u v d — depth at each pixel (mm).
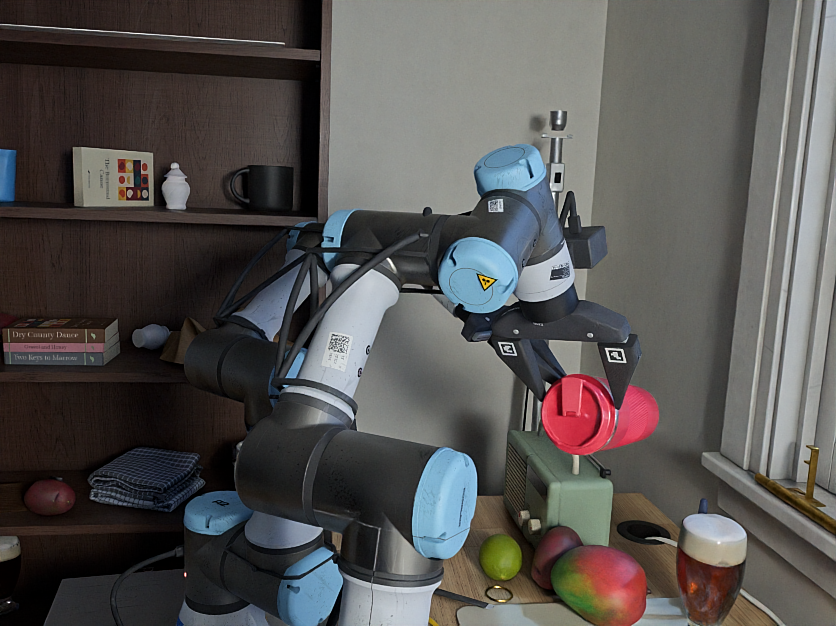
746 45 1128
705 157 1239
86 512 1423
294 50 1289
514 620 956
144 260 1577
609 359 740
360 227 646
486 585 1046
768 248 1036
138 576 1144
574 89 1681
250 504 559
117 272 1573
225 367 818
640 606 919
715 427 1194
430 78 1633
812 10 964
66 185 1532
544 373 871
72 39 1238
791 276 1013
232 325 873
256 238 1602
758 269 1058
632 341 724
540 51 1656
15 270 1544
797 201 999
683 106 1315
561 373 882
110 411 1617
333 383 585
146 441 1639
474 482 537
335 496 516
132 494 1436
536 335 764
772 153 1030
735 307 1144
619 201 1578
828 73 969
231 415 1656
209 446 1660
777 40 1024
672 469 1331
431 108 1643
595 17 1661
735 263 1146
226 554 876
